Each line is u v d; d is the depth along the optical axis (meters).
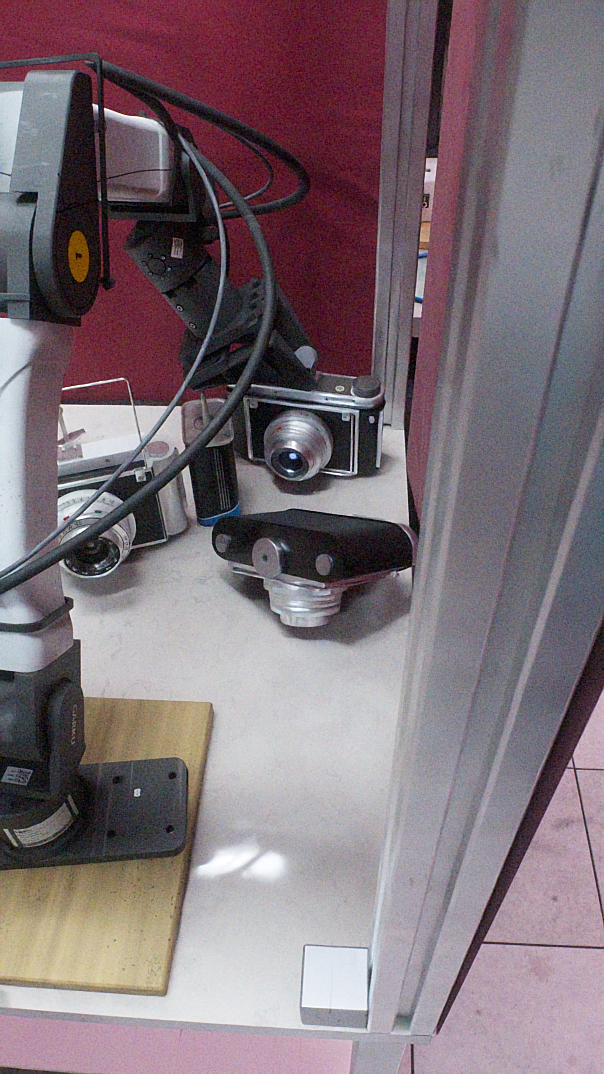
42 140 0.373
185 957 0.478
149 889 0.493
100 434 0.882
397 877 0.279
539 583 0.173
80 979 0.454
